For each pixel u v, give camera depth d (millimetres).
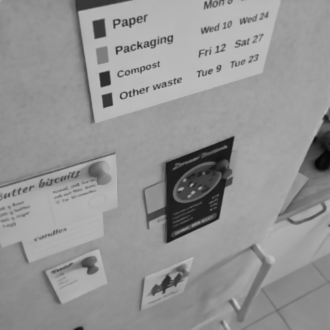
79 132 382
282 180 679
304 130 590
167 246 650
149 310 826
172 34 350
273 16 392
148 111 406
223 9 357
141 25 328
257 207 710
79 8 293
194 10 343
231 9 361
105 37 320
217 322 1172
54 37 301
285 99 508
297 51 451
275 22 401
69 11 293
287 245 1475
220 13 358
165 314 893
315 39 451
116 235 550
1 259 466
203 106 441
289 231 1371
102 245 551
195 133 470
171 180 512
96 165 417
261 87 467
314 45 457
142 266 660
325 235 1623
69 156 399
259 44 411
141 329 889
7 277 498
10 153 361
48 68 318
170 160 481
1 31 280
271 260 800
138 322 846
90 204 468
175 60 373
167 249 658
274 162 618
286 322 1785
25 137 356
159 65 368
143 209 535
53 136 370
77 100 354
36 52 303
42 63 312
